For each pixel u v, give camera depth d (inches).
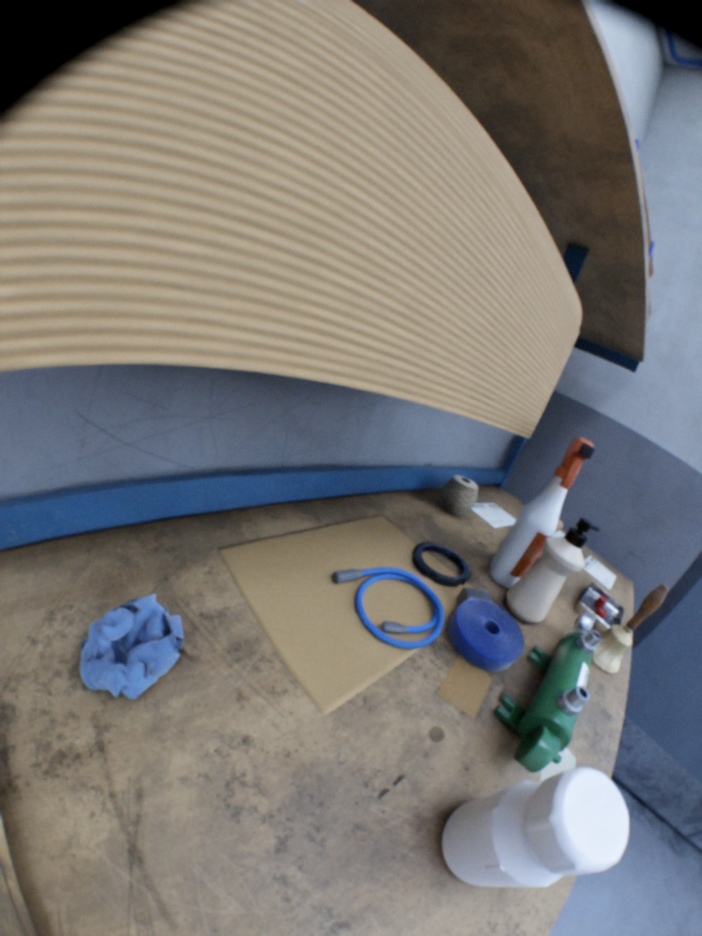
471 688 11.26
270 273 3.79
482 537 24.04
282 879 4.09
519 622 16.09
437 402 9.10
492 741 9.35
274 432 15.30
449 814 6.73
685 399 23.39
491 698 11.09
